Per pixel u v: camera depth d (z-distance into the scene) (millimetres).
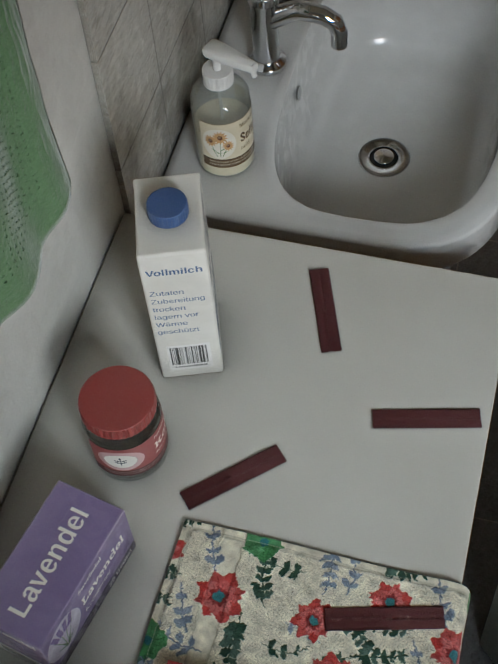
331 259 1208
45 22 974
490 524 1994
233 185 1334
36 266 807
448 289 1178
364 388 1120
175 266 992
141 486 1075
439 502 1049
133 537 1028
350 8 1570
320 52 1544
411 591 1000
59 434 1110
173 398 1125
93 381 1033
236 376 1135
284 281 1196
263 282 1196
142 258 979
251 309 1178
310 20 1354
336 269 1200
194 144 1373
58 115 1039
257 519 1050
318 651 976
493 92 1543
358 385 1122
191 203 1007
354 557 1025
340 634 983
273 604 1001
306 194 1492
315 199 1490
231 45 1463
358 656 971
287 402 1116
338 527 1041
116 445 1100
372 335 1153
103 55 1098
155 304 1034
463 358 1132
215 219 1314
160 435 1052
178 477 1078
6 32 703
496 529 1989
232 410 1114
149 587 1020
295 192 1481
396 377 1124
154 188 1019
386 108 1577
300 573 1015
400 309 1168
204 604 1004
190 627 993
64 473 1087
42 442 1107
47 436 1110
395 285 1185
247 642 983
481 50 1566
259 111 1397
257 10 1354
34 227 810
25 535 974
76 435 1109
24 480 1085
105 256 1228
